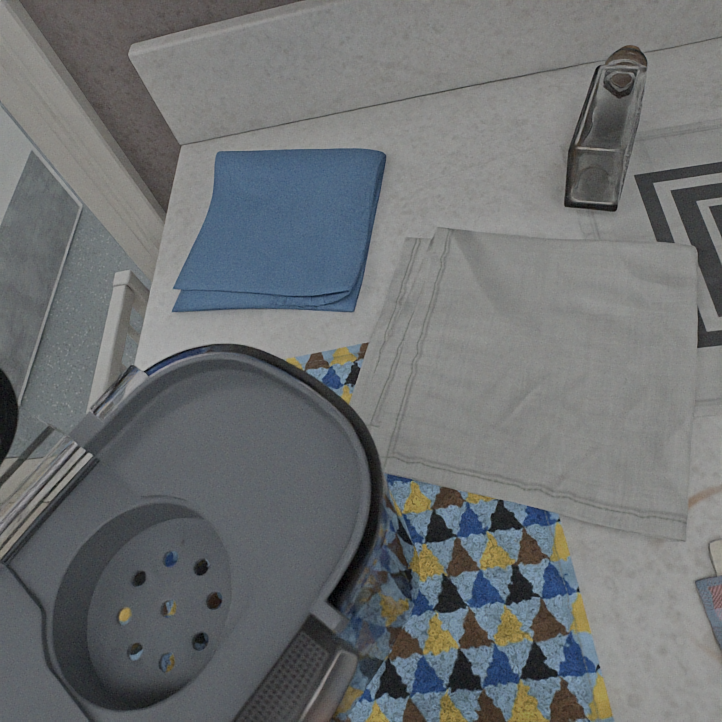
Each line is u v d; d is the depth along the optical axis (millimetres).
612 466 300
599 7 421
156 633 199
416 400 339
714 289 340
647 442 301
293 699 152
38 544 205
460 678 269
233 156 463
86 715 171
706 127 401
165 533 217
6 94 489
